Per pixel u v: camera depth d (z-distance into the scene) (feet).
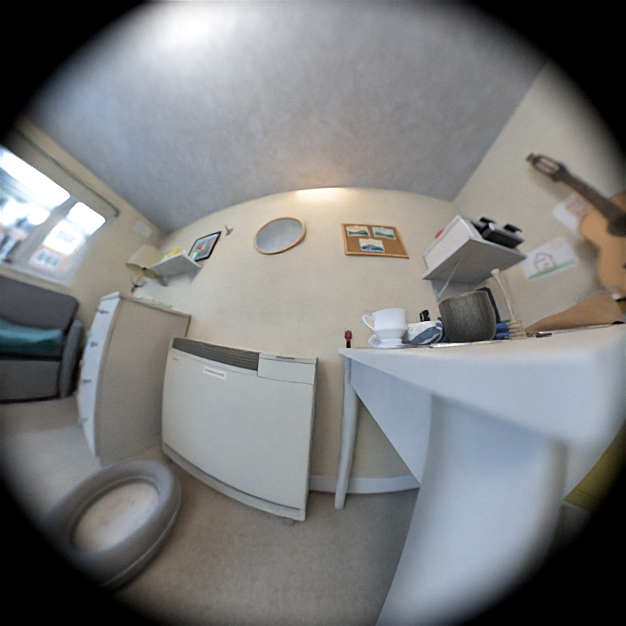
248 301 2.126
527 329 0.279
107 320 0.839
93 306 1.792
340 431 1.301
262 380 1.168
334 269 2.099
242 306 2.111
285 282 2.142
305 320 1.877
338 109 1.212
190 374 1.275
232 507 0.581
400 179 2.533
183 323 2.034
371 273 1.986
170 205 3.083
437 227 2.192
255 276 2.288
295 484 0.736
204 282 2.502
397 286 1.850
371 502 0.720
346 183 3.043
